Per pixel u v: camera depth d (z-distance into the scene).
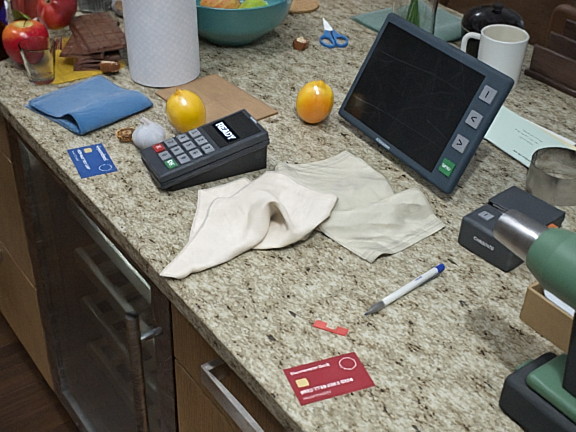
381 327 0.976
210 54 1.573
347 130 1.354
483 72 1.154
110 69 1.468
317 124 1.367
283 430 0.962
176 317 1.129
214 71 1.515
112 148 1.284
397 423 0.859
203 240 1.097
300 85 1.480
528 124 1.378
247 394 1.015
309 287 1.030
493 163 1.285
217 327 0.967
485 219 1.080
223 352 0.955
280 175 1.211
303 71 1.527
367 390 0.895
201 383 1.132
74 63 1.490
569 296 0.754
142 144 1.258
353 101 1.330
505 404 0.865
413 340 0.960
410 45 1.259
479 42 1.542
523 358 0.942
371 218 1.124
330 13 1.759
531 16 4.226
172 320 1.146
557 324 0.946
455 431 0.853
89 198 1.176
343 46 1.616
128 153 1.274
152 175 1.196
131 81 1.471
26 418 2.010
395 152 1.250
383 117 1.278
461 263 1.079
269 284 1.033
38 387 2.092
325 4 1.800
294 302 1.007
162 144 1.219
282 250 1.089
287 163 1.265
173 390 1.238
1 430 1.978
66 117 1.338
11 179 1.629
